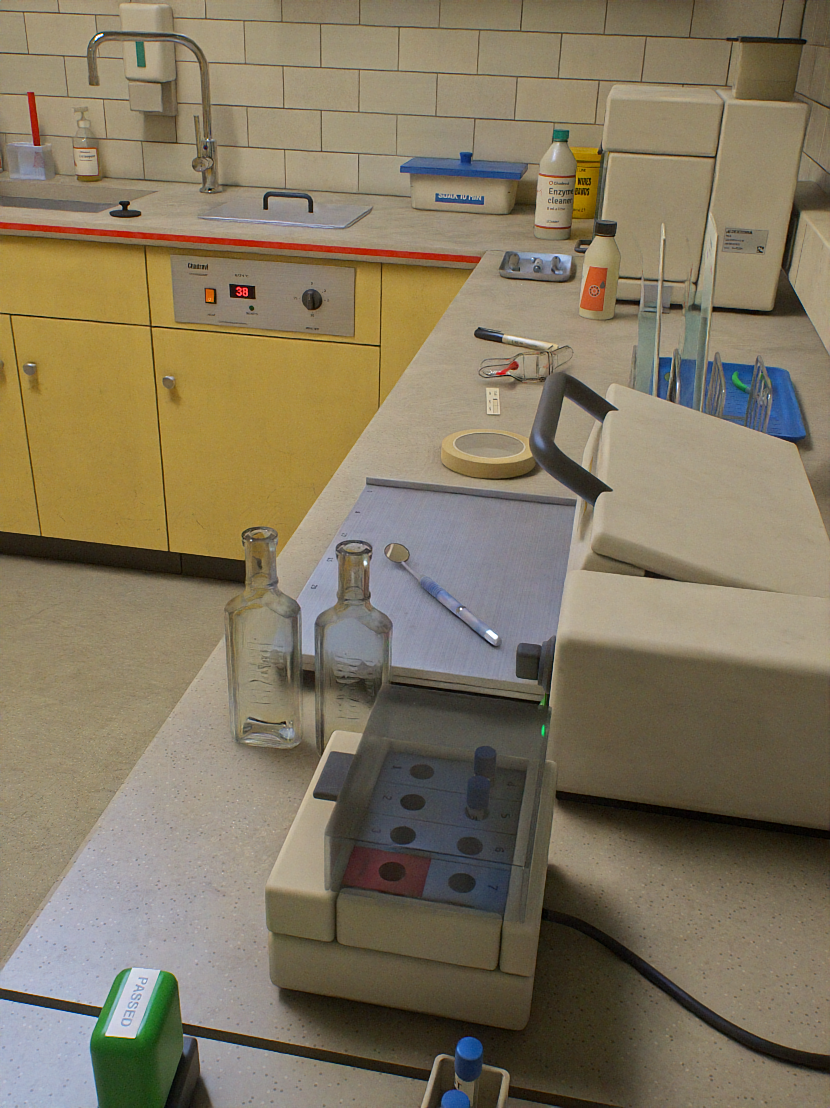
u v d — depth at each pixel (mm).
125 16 2662
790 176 1698
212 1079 493
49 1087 486
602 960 562
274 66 2739
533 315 1757
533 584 887
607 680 620
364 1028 520
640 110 1697
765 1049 512
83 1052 503
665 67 2572
